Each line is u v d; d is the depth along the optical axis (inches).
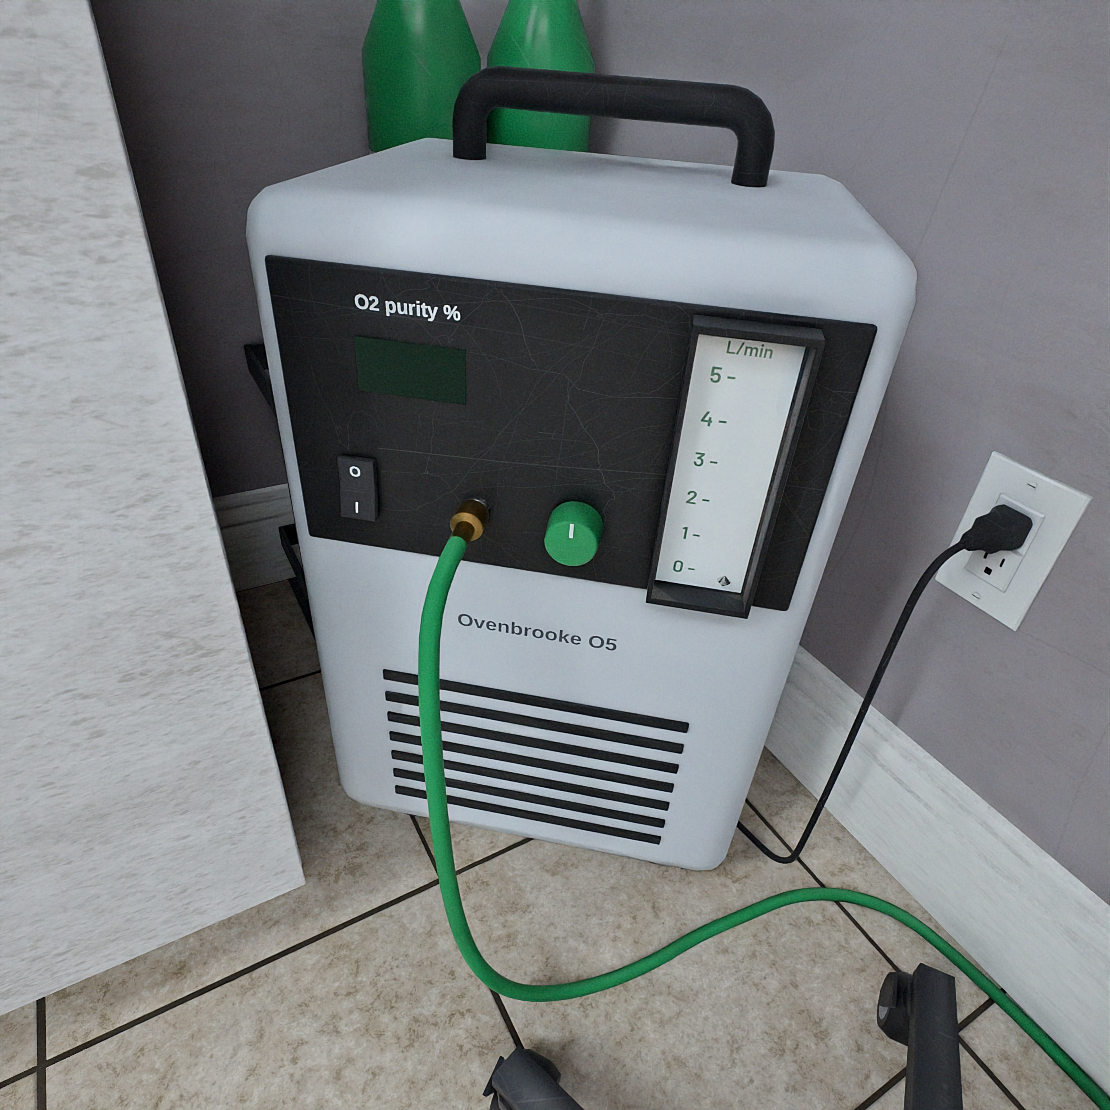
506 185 15.75
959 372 20.93
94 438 12.32
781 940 25.18
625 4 29.00
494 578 18.19
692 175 18.69
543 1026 22.53
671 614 17.84
